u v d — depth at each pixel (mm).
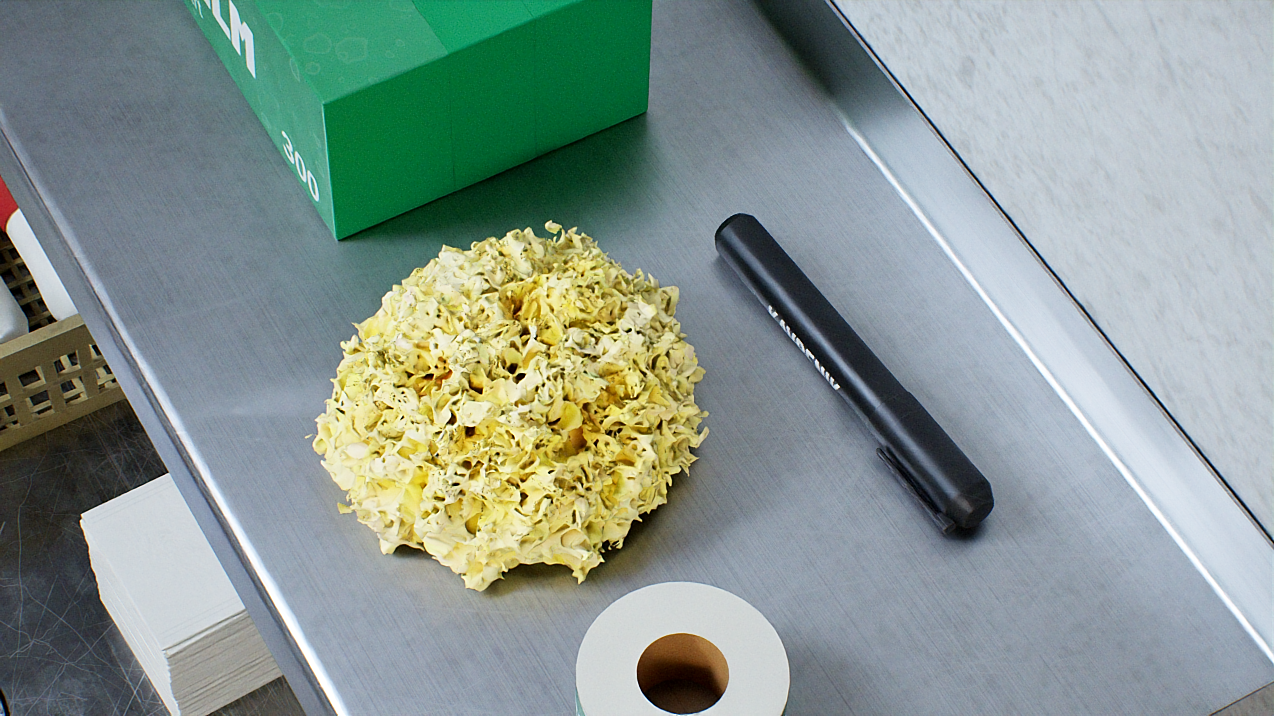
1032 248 900
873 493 888
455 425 844
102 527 1392
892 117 945
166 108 973
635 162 964
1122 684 850
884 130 955
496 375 852
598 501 856
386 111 903
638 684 834
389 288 930
